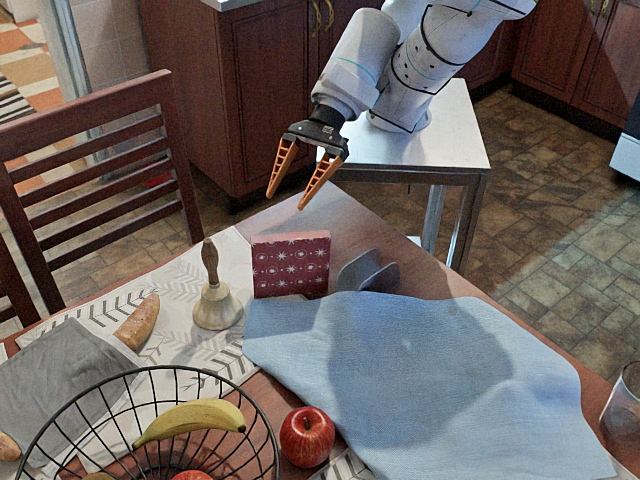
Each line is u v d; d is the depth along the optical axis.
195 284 1.017
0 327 1.880
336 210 1.176
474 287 1.025
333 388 0.847
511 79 3.164
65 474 0.764
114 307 0.975
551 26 2.700
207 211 2.326
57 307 1.250
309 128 1.063
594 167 2.592
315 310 0.969
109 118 1.143
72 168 2.529
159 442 0.787
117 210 1.254
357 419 0.806
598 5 2.483
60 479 0.755
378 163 1.275
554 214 2.344
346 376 0.878
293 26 1.969
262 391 0.864
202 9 1.801
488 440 0.789
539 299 2.005
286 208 1.178
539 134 2.786
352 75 1.020
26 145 1.059
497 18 0.857
